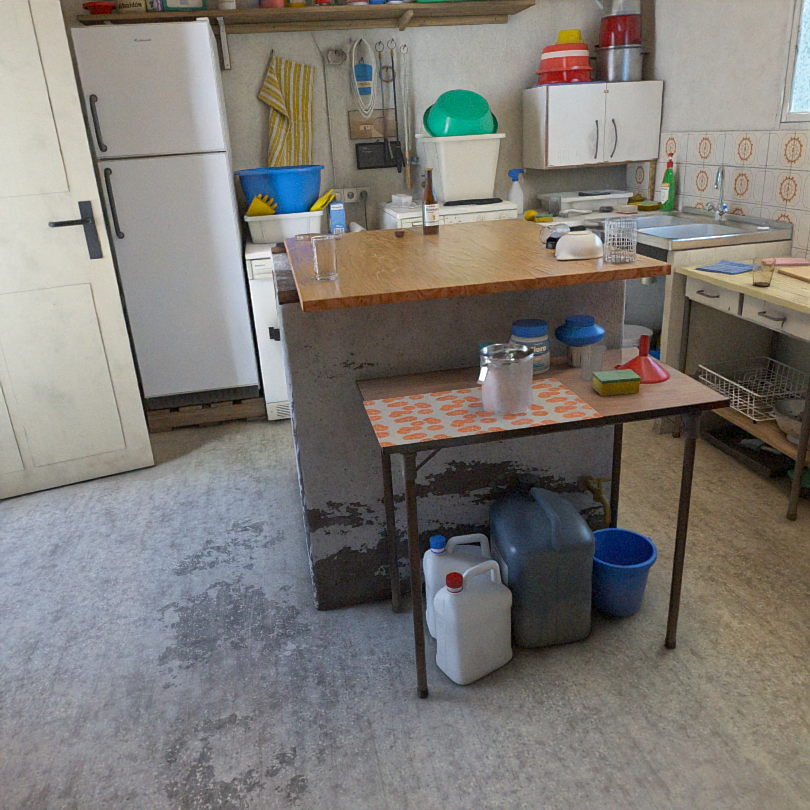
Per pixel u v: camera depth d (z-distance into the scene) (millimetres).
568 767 1536
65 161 2598
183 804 1505
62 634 2061
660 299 3731
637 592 1956
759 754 1537
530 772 1530
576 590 1845
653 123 3728
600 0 3653
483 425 1517
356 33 3627
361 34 3634
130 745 1663
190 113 2978
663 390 1650
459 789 1501
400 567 2099
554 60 3619
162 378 3347
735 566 2178
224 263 3219
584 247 1871
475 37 3746
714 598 2041
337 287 1730
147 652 1967
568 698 1721
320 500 1969
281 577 2267
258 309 3283
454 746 1607
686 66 3478
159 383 3352
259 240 3409
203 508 2725
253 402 3511
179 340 3300
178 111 2967
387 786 1519
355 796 1500
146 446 3055
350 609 2094
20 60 2444
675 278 2862
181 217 3115
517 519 1887
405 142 3862
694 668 1788
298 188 3355
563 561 1800
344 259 2110
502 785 1504
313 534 2003
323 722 1696
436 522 2069
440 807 1464
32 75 2472
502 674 1810
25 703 1809
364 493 1989
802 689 1701
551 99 3582
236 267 3236
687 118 3524
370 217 3964
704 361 3025
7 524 2696
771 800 1432
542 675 1798
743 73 3083
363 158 3832
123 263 3134
